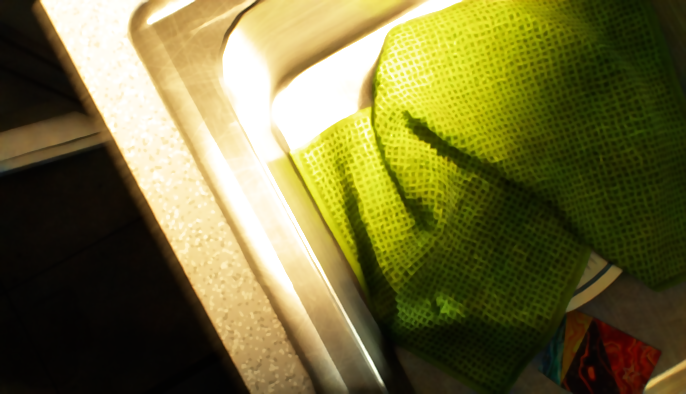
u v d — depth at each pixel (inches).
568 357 22.12
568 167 23.68
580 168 23.74
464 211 23.99
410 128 23.57
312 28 21.54
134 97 17.66
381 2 22.63
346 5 21.19
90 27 17.71
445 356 23.95
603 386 21.71
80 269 53.02
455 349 23.84
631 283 24.31
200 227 17.56
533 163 23.17
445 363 24.01
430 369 24.14
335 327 17.41
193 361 52.86
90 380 52.75
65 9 17.72
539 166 23.20
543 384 24.16
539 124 23.84
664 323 24.27
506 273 23.75
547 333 23.17
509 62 23.91
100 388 52.74
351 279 23.43
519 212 23.42
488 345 23.63
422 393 24.10
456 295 23.31
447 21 23.64
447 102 23.46
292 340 17.40
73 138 47.47
